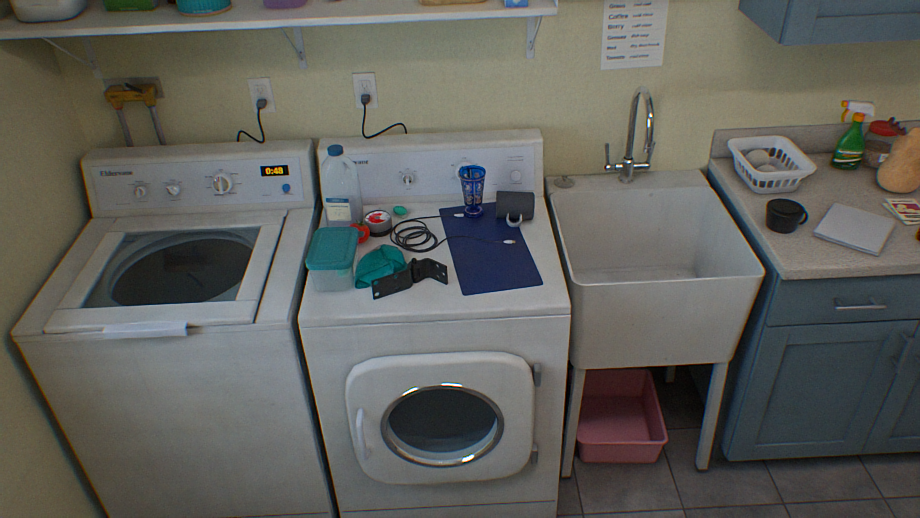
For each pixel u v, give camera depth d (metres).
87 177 2.150
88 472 2.078
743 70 2.216
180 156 2.140
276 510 2.215
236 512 2.214
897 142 2.097
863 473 2.421
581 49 2.158
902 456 2.472
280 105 2.226
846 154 2.248
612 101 2.260
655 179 2.357
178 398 1.917
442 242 2.021
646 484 2.413
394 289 1.835
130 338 1.789
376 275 1.864
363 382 1.852
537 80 2.210
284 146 2.166
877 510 2.305
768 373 2.120
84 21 1.815
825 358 2.104
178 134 2.270
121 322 1.762
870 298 1.955
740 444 2.305
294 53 2.132
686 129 2.326
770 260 1.955
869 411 2.235
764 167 2.170
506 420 1.957
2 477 1.775
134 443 2.014
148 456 2.048
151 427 1.978
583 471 2.464
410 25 2.097
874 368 2.130
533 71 2.193
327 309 1.796
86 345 1.796
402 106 2.243
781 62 2.206
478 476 2.093
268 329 1.788
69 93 2.178
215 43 2.106
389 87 2.205
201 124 2.253
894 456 2.473
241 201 2.185
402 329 1.805
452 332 1.817
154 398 1.913
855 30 1.824
